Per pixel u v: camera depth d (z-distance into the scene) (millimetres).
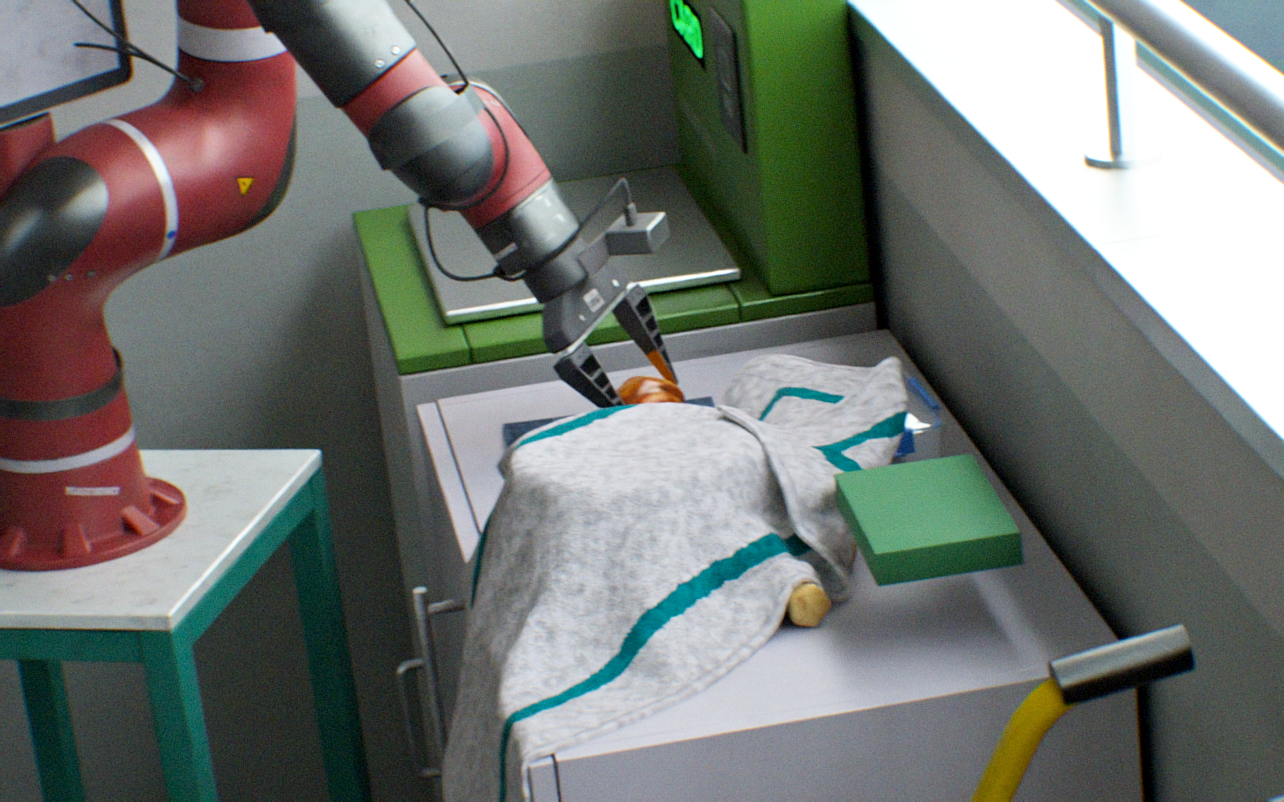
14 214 3030
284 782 4011
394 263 3568
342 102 2900
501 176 2986
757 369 2998
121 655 3042
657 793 2532
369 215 3738
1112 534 2621
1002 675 2565
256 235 3802
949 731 2556
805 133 3290
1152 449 2468
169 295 3807
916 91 3025
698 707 2570
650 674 2610
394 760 4025
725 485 2710
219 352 3837
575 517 2685
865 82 3295
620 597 2650
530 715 2578
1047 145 2755
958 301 3037
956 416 3121
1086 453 2663
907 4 3226
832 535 2739
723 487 2708
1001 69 2980
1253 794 2341
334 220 3811
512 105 3804
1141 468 2507
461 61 3779
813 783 2551
